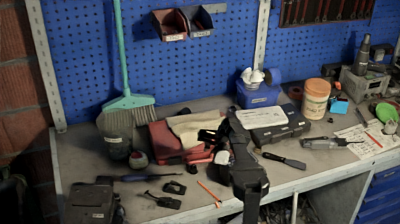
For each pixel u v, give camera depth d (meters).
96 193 1.298
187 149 1.679
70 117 1.821
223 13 1.864
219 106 2.028
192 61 1.909
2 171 1.574
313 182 1.678
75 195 1.283
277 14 1.987
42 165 1.973
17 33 1.525
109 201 1.275
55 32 1.548
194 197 1.557
